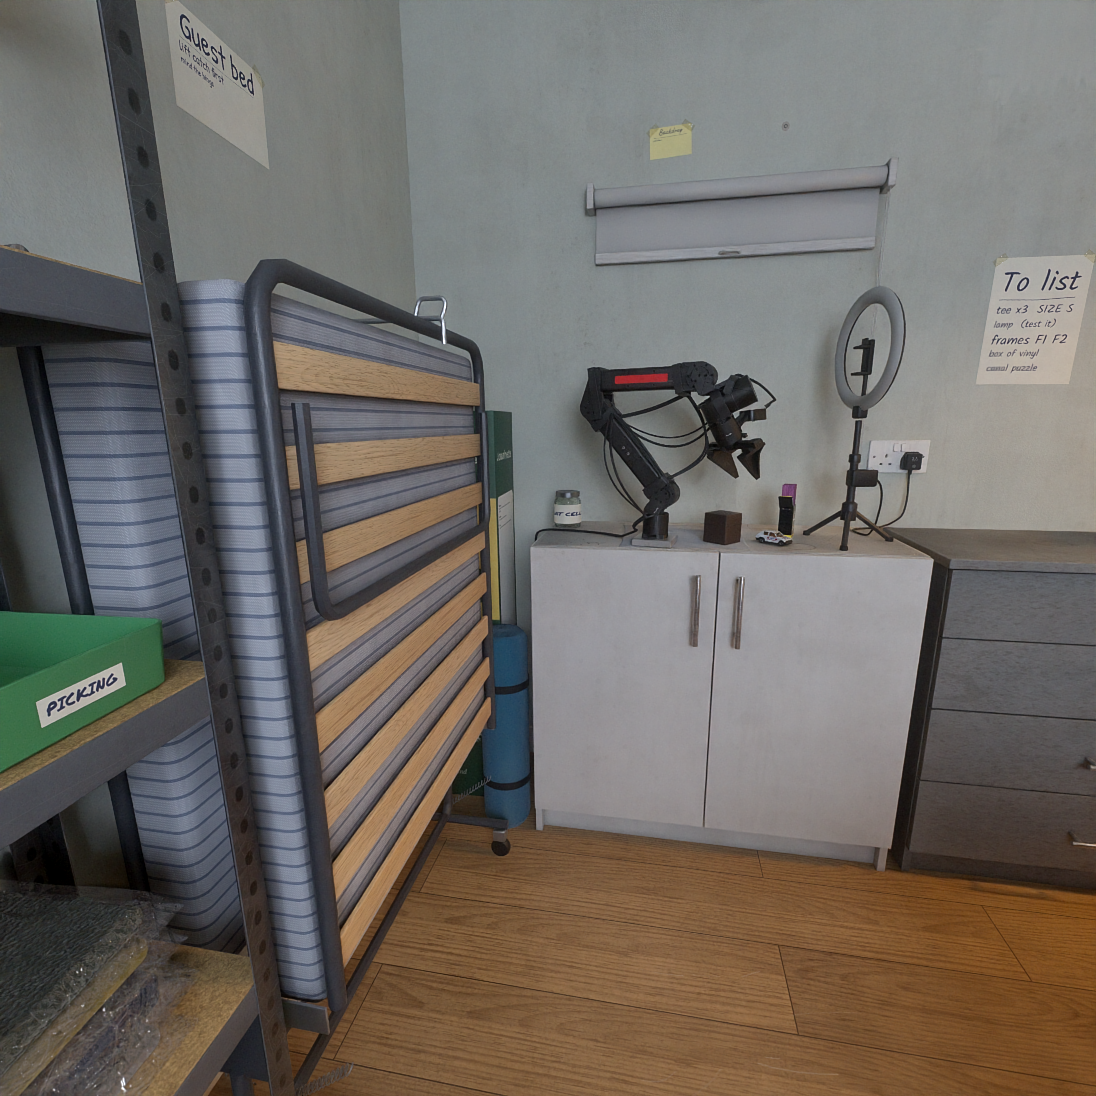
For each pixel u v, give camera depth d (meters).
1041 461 1.504
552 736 1.492
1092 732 1.259
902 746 1.331
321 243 1.227
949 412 1.517
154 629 0.504
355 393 0.723
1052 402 1.470
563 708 1.468
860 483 1.357
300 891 0.696
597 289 1.606
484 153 1.580
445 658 1.089
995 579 1.225
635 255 1.545
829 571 1.272
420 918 1.309
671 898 1.357
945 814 1.361
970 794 1.339
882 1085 0.971
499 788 1.554
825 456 1.597
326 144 1.233
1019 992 1.126
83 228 0.726
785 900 1.348
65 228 0.704
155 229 0.471
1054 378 1.456
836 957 1.204
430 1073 0.996
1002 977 1.157
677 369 1.270
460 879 1.420
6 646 0.547
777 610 1.313
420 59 1.557
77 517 0.630
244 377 0.562
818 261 1.494
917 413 1.531
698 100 1.462
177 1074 0.539
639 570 1.350
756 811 1.435
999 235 1.411
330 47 1.235
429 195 1.631
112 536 0.626
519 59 1.514
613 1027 1.069
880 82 1.385
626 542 1.418
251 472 0.581
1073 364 1.443
